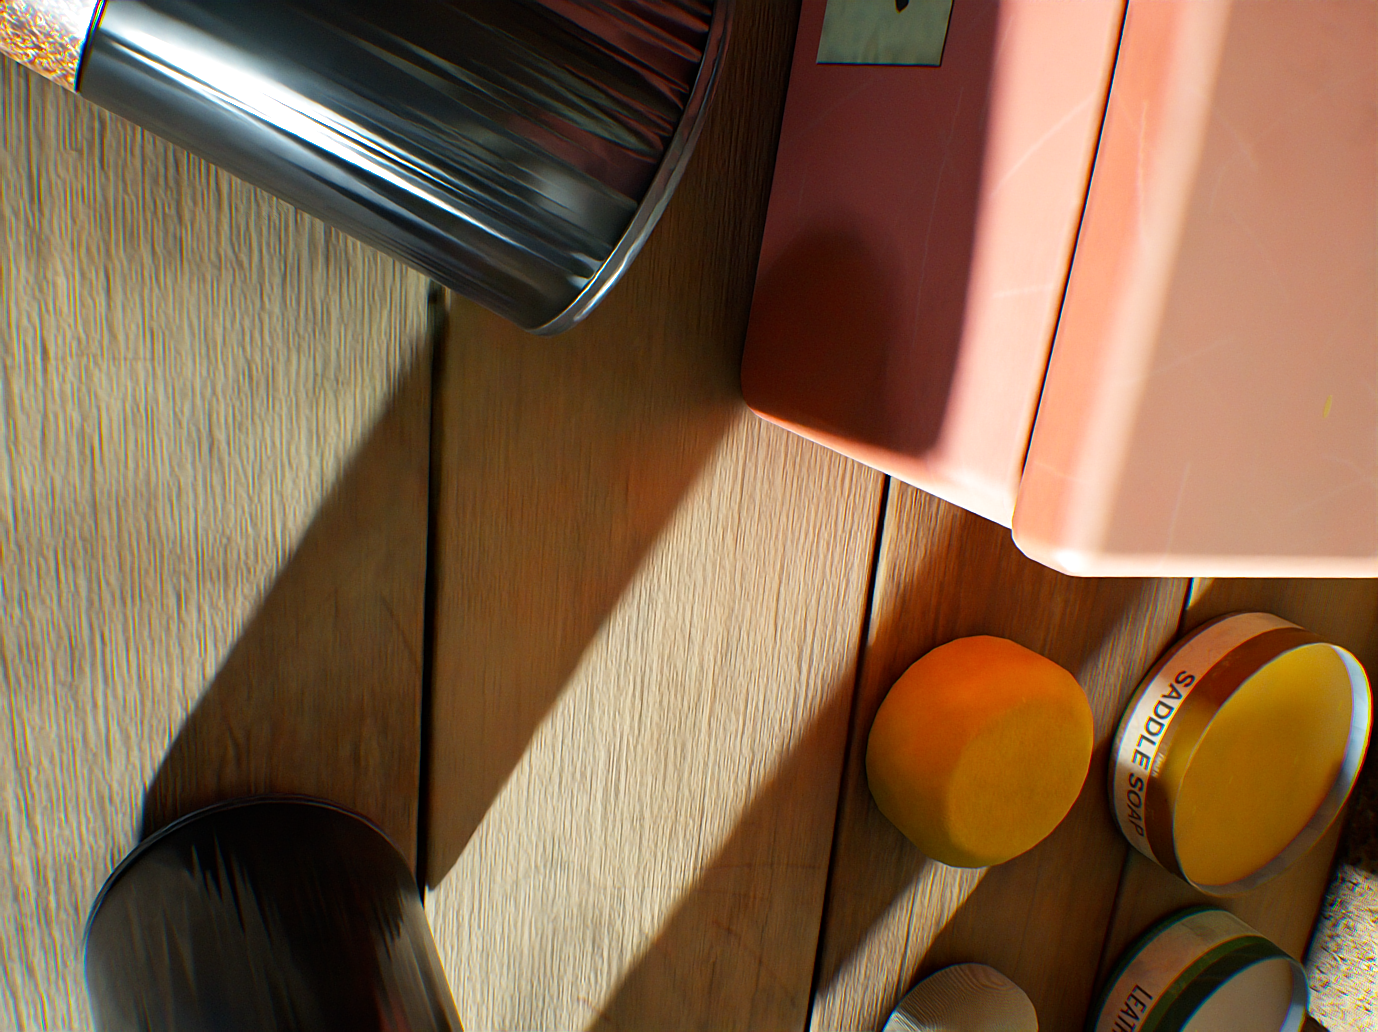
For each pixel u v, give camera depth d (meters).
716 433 0.339
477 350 0.303
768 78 0.313
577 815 0.359
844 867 0.412
